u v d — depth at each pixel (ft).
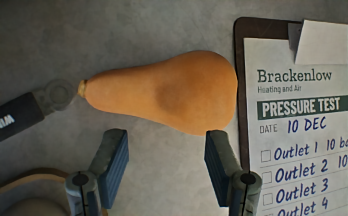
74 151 0.790
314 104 1.143
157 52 0.904
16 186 0.658
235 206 0.455
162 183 0.893
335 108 1.191
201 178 0.949
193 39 0.956
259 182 0.502
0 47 0.716
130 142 0.858
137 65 0.876
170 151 0.909
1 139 0.682
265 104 1.045
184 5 0.947
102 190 0.486
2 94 0.715
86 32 0.816
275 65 1.071
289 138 1.085
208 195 0.956
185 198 0.922
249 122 1.015
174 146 0.915
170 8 0.927
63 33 0.789
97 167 0.490
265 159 1.037
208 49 0.978
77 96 0.800
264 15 1.078
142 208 0.863
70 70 0.794
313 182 1.127
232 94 0.790
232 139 1.002
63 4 0.790
